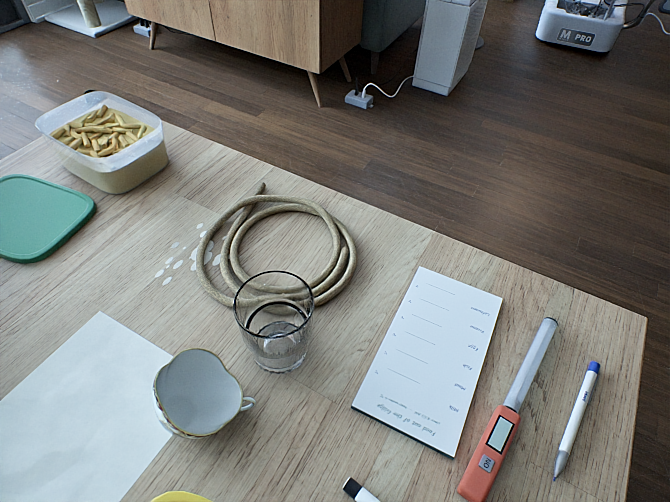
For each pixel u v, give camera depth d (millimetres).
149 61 2421
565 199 1773
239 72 2369
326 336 494
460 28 2014
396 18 2209
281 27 1913
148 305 514
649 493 1079
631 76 2456
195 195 638
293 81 2322
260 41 2019
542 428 434
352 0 1969
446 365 469
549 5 2609
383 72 2411
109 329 492
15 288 525
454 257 575
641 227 1681
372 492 393
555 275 1517
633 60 2584
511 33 2781
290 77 2348
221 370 432
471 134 2050
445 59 2142
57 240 564
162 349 478
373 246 583
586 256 1577
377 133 2036
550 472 407
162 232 589
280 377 461
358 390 454
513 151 1973
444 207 1724
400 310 513
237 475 399
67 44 2525
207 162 688
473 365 470
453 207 1725
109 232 587
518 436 428
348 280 537
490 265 567
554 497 394
